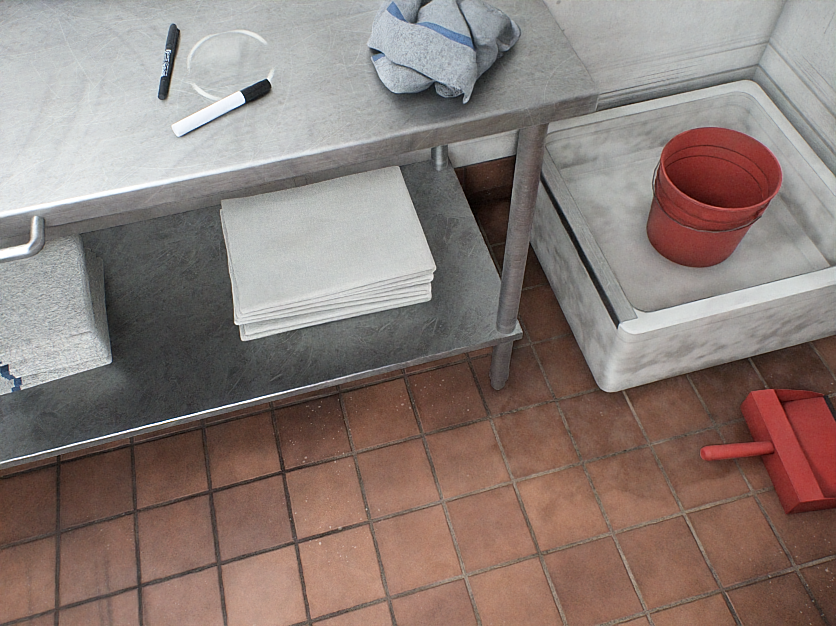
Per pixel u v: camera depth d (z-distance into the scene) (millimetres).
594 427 1637
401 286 1473
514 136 1857
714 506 1530
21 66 1006
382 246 1468
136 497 1575
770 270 1744
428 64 901
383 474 1588
